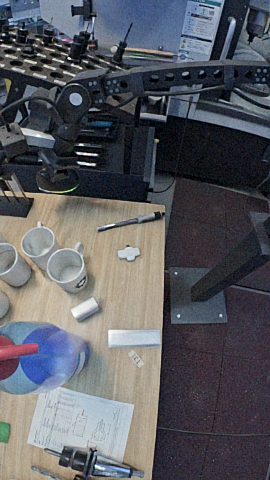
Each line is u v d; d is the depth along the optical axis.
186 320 1.303
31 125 1.020
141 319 0.478
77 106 0.337
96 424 0.360
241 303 1.383
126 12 0.839
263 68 0.249
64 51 0.667
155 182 1.943
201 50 0.968
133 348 0.445
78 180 0.559
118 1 0.786
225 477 0.812
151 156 0.921
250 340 1.254
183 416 1.023
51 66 0.559
